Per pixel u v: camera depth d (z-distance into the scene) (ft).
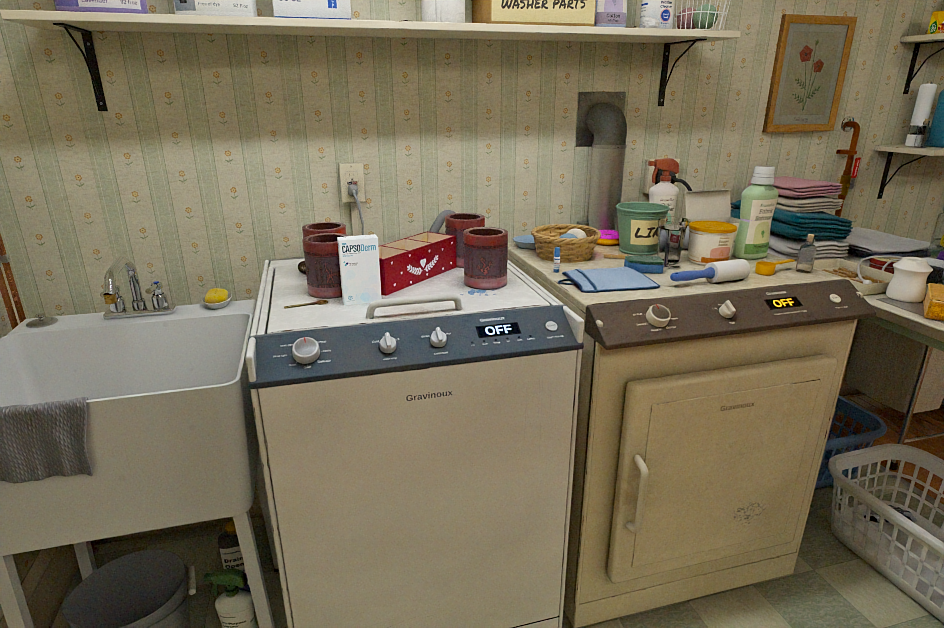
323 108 5.556
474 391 4.032
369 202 5.979
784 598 5.717
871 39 6.886
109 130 5.154
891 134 7.442
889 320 5.007
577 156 6.410
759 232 5.444
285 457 3.820
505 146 6.156
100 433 3.782
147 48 5.020
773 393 4.711
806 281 4.896
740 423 4.729
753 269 5.231
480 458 4.245
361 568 4.302
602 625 5.431
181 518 4.198
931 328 4.668
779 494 5.166
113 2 4.388
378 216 6.053
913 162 7.695
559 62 6.002
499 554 4.620
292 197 5.761
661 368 4.510
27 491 3.808
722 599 5.707
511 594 4.810
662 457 4.628
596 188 6.246
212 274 5.811
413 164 5.965
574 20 5.189
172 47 5.066
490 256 4.585
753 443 4.851
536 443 4.334
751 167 7.055
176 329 5.042
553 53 5.954
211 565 6.131
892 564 6.108
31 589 5.158
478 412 4.101
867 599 5.703
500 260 4.637
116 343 4.946
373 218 6.047
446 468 4.195
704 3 6.195
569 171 6.446
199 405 3.888
